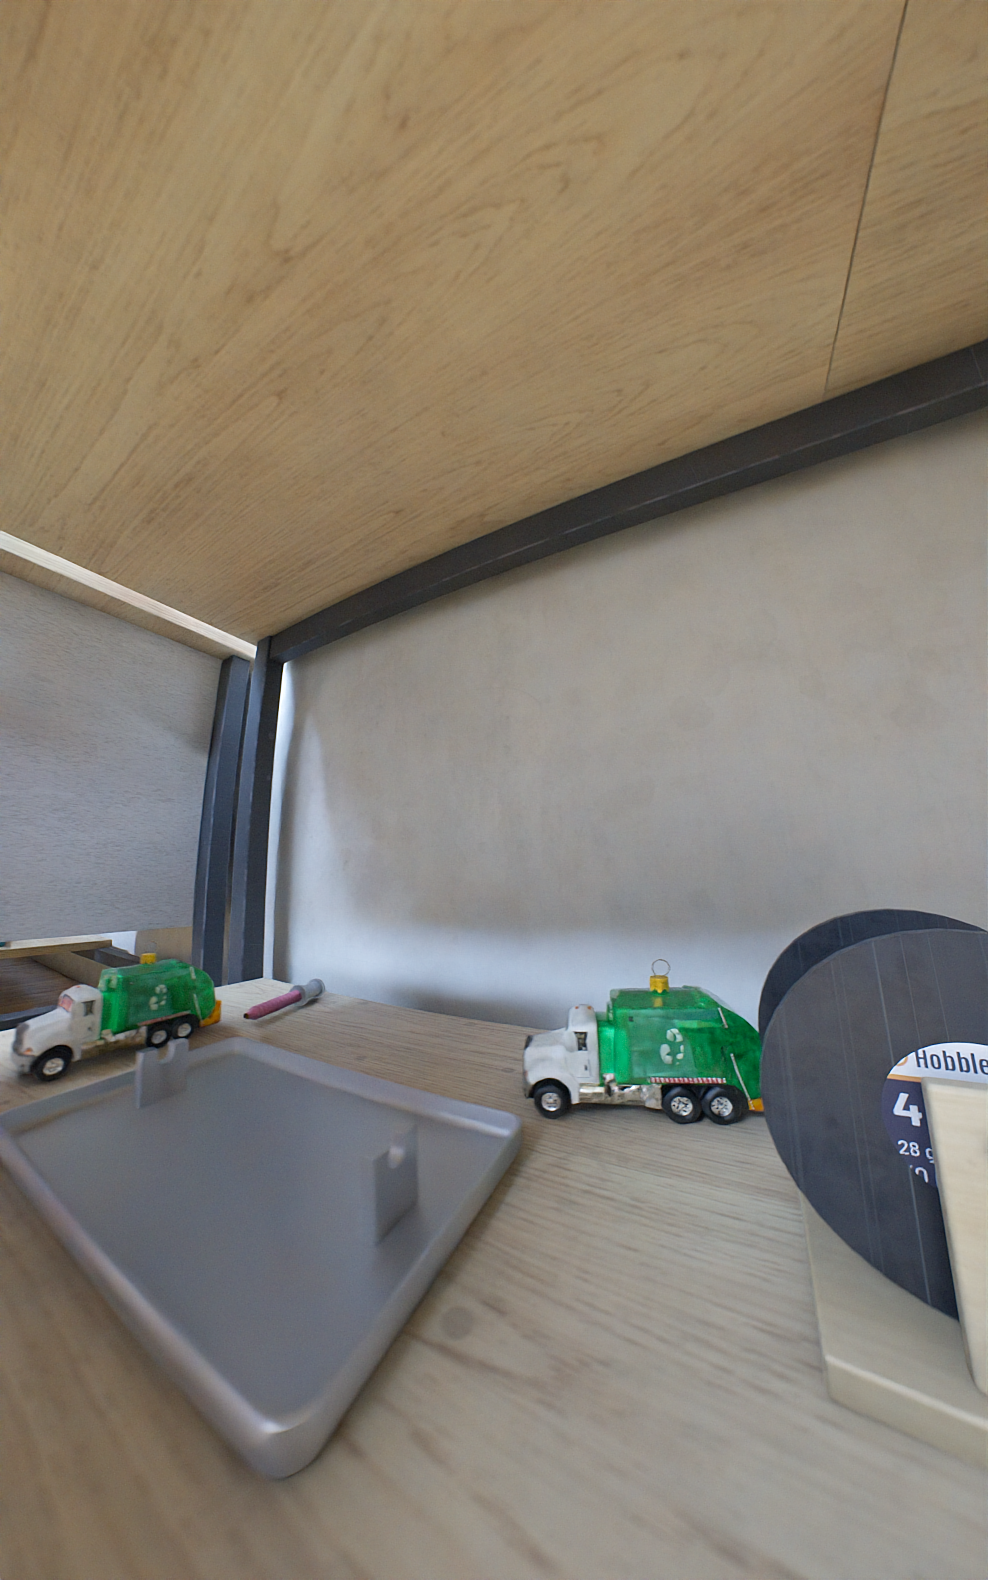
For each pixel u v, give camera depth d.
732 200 0.225
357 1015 0.455
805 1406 0.093
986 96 0.178
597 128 0.199
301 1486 0.083
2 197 0.207
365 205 0.228
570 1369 0.107
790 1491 0.078
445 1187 0.185
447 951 0.518
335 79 0.180
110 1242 0.147
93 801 0.589
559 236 0.246
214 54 0.169
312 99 0.186
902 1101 0.113
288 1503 0.080
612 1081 0.246
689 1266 0.138
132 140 0.193
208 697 0.779
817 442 0.344
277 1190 0.181
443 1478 0.084
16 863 0.499
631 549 0.500
